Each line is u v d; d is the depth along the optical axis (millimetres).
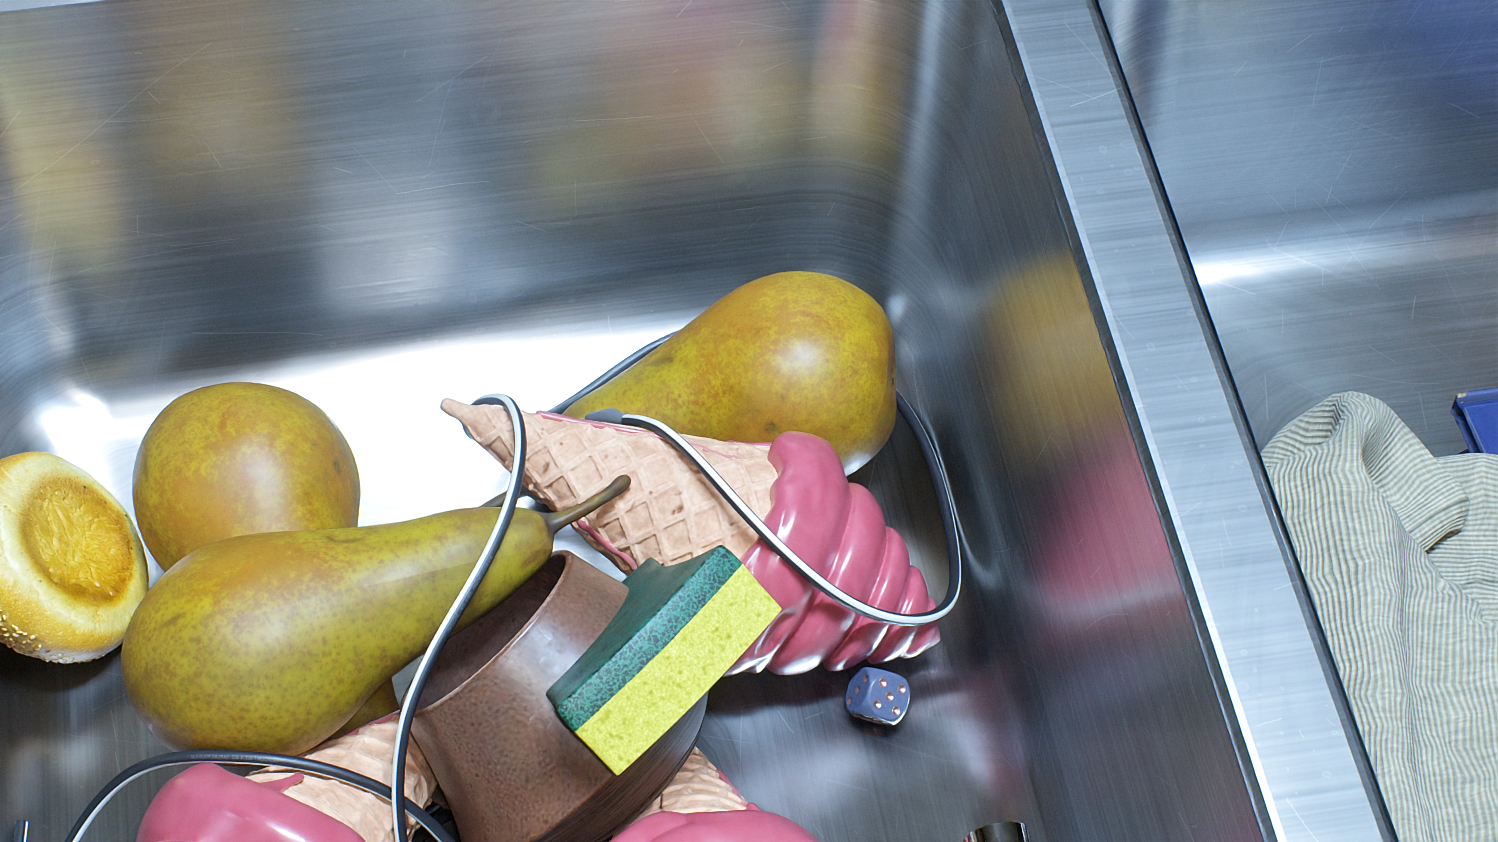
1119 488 811
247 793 830
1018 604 937
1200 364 808
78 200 958
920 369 1025
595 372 1035
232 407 936
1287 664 745
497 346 1036
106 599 936
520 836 849
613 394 983
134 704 864
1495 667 905
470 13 928
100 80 922
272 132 951
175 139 946
